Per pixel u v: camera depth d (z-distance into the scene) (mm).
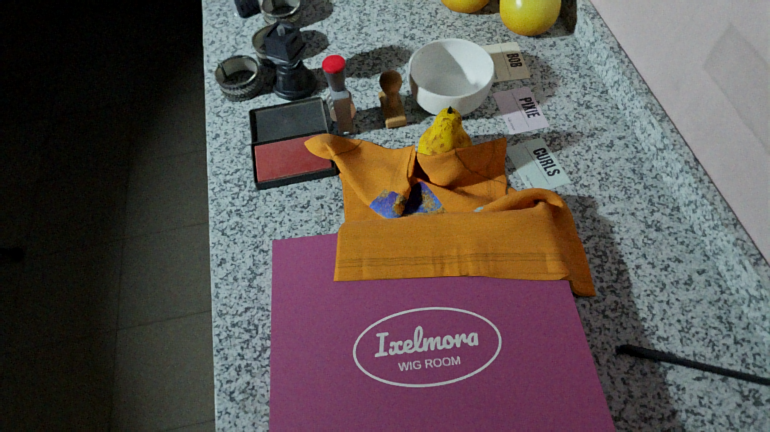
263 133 749
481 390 506
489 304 552
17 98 2010
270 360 532
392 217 642
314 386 516
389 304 557
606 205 659
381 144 731
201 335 1463
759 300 550
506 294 557
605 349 563
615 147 707
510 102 758
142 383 1400
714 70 575
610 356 559
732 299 586
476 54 757
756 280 549
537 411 493
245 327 598
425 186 661
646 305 587
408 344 533
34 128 1921
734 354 553
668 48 643
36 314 1524
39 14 2284
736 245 567
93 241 1647
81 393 1395
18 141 1891
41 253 1634
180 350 1443
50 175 1799
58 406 1380
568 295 552
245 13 890
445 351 528
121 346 1458
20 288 1572
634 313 583
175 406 1364
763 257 559
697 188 611
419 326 542
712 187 606
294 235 660
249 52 847
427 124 746
